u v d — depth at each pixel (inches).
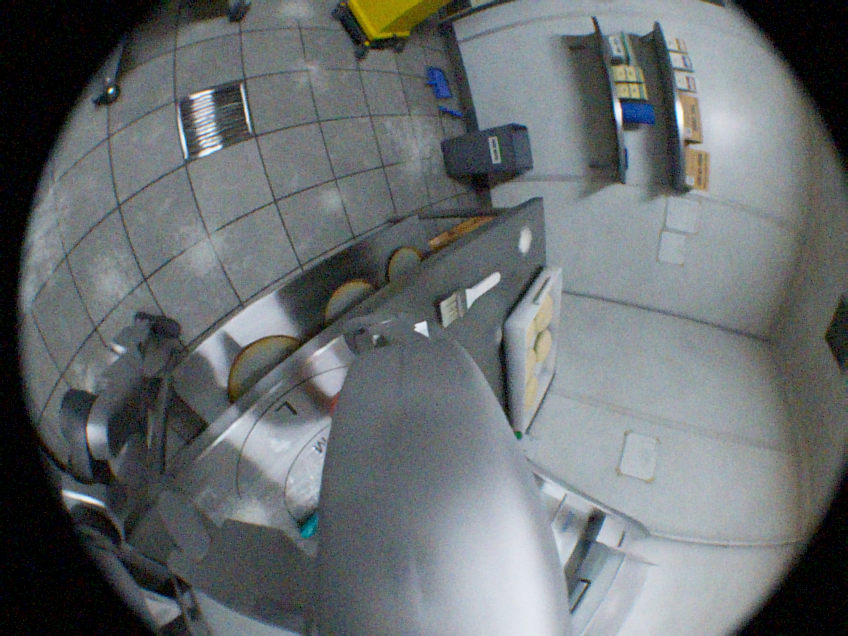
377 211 45.65
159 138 10.42
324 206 36.58
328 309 33.08
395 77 37.07
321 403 10.81
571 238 62.08
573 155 48.01
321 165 33.57
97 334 8.71
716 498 15.20
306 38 19.14
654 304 54.95
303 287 29.37
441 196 59.32
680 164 27.02
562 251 66.11
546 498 20.99
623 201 46.90
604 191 48.70
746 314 33.39
